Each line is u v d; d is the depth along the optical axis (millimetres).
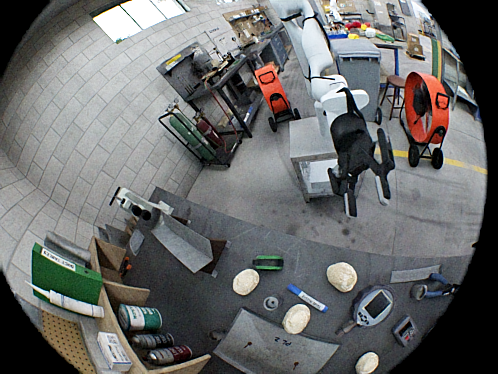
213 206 1800
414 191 681
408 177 766
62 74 629
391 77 843
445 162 457
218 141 2114
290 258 379
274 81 1493
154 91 1592
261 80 1503
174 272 540
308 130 843
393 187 840
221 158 1995
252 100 2351
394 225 705
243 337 280
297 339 217
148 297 514
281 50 2869
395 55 693
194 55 1899
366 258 261
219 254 486
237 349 255
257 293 360
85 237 832
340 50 824
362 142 186
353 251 293
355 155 197
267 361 195
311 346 183
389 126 1077
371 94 985
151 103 1598
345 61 887
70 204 946
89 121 1056
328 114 263
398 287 151
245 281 348
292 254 383
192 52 1859
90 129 1082
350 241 878
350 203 189
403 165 839
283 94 1550
